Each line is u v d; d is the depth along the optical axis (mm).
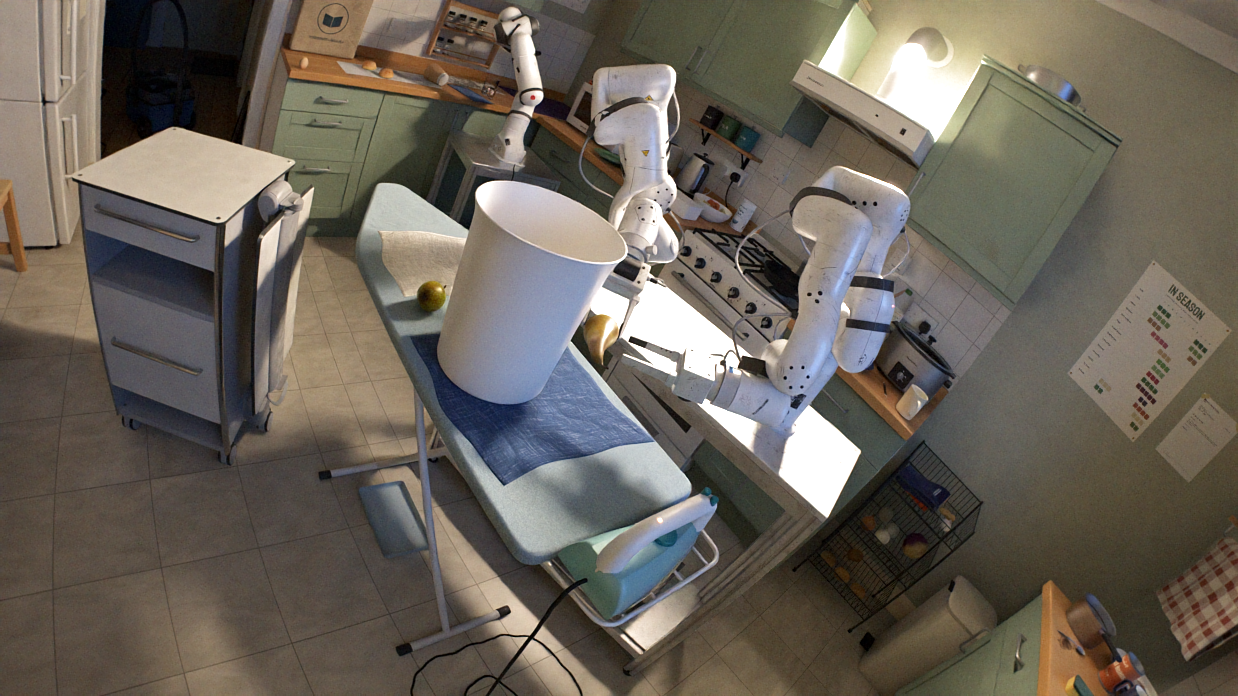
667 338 1261
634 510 804
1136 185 1302
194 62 3576
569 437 872
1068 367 1573
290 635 1023
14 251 1147
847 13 1764
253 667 901
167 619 851
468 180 2161
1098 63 1317
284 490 1344
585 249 898
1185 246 1194
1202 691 759
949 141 1584
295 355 1780
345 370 1866
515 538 663
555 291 731
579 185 2554
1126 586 1354
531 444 818
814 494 1015
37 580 697
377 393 1866
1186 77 1088
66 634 669
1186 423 1221
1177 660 923
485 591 1449
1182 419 1233
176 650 812
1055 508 1606
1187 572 973
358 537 1372
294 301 1361
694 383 865
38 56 957
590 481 813
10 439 853
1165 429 1282
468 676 1194
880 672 1679
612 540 622
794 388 814
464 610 1361
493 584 1482
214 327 988
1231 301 1085
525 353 793
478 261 727
